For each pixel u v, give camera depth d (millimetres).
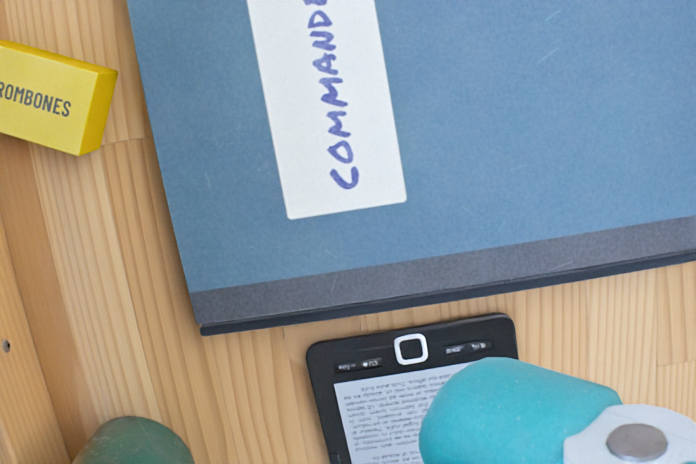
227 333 371
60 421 414
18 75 331
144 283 389
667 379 394
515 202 348
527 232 351
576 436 73
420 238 354
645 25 323
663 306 383
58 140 339
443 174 345
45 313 396
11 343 373
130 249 384
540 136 339
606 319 386
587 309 384
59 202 378
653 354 390
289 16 328
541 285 359
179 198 352
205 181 350
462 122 339
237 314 367
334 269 359
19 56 329
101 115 355
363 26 329
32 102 334
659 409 75
